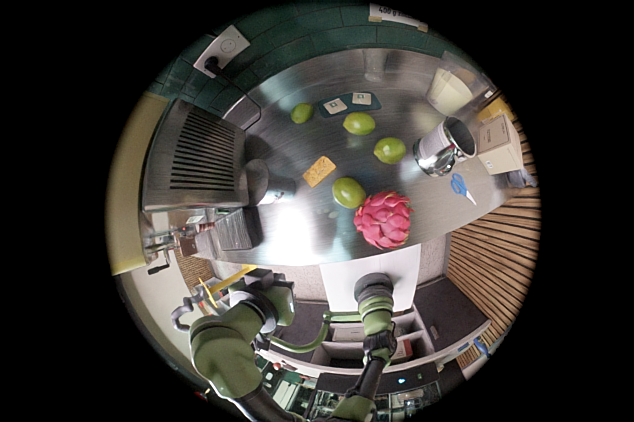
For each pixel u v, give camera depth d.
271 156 0.280
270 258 0.315
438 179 0.178
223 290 1.453
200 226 0.318
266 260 0.321
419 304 0.661
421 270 0.956
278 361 0.489
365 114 0.161
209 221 0.293
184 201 0.109
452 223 0.174
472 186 0.137
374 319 0.225
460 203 0.160
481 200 0.125
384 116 0.193
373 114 0.200
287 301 0.110
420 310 0.589
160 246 0.076
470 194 0.143
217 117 0.156
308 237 0.274
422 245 0.944
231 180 0.233
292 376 1.188
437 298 0.584
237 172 0.255
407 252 0.373
